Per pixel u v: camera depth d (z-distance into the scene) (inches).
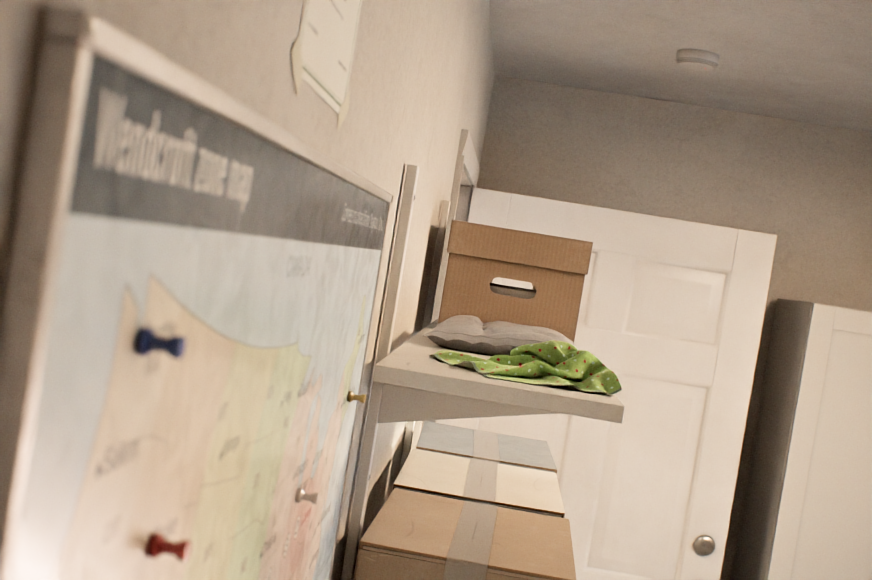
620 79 143.11
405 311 73.23
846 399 135.47
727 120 153.38
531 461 83.69
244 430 27.23
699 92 143.27
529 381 55.12
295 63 28.31
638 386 136.79
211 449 24.19
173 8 18.65
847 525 135.72
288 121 28.82
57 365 14.88
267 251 26.53
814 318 135.21
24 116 13.84
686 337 136.53
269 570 34.11
